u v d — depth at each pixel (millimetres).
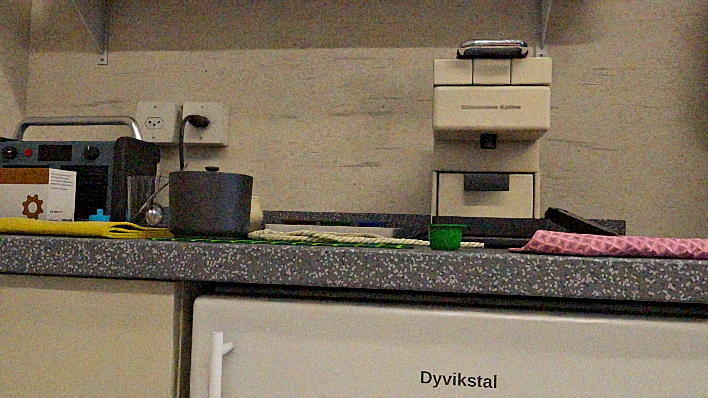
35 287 656
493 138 804
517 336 579
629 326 565
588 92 1144
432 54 1191
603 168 1132
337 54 1219
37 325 653
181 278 611
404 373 592
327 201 1205
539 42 1158
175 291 636
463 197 855
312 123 1219
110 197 1085
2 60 1242
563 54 1154
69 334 647
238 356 617
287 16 1239
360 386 598
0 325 659
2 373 656
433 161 881
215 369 575
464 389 583
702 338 555
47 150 1117
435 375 588
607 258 553
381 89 1202
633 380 561
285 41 1236
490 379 580
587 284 553
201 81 1258
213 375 575
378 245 647
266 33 1243
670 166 1115
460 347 586
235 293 651
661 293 543
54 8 1317
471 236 740
